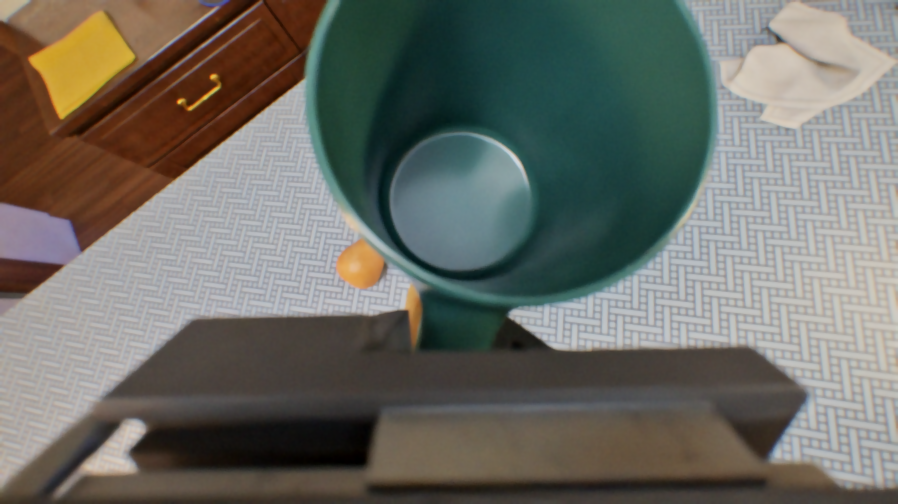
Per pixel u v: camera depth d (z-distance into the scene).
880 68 0.436
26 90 2.007
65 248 1.591
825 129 0.431
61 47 0.687
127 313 0.545
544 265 0.101
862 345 0.372
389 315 0.084
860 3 0.462
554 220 0.131
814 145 0.429
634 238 0.067
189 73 0.713
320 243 0.515
